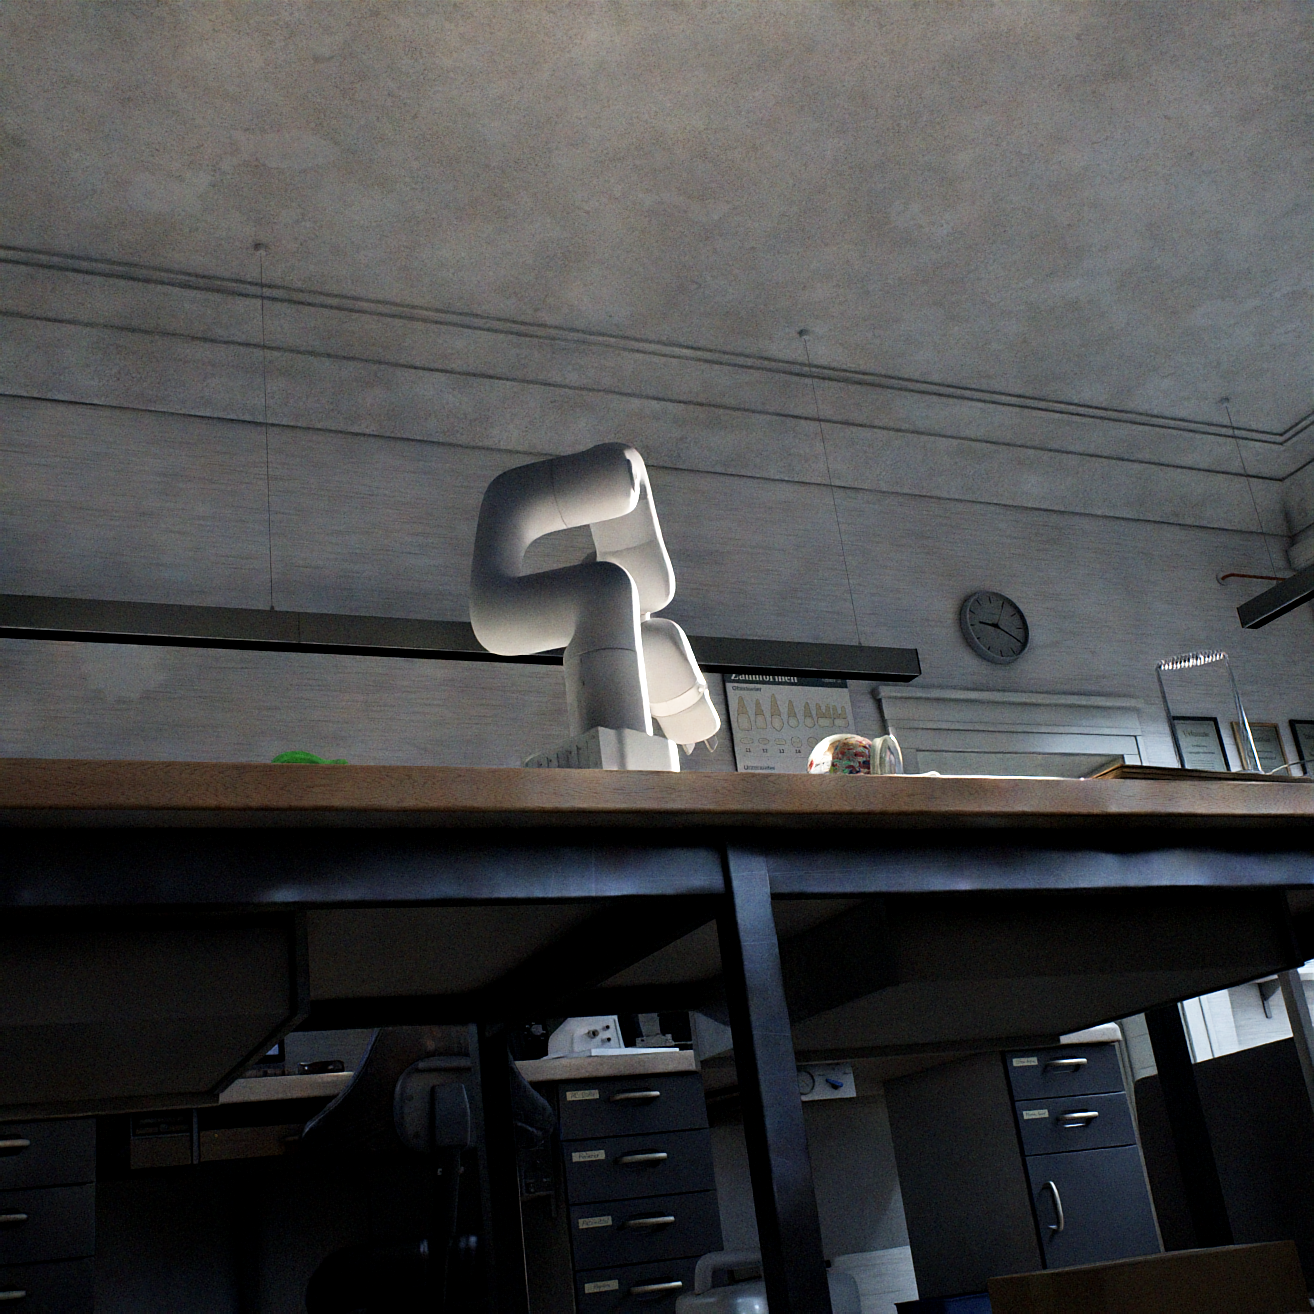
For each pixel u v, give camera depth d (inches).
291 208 171.28
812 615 223.79
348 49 150.72
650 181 174.36
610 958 64.21
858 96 165.57
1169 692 247.32
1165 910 76.16
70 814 44.96
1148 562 256.84
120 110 154.55
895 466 239.52
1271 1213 114.24
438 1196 127.30
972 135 173.70
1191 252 200.29
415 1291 131.62
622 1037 166.71
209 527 190.66
